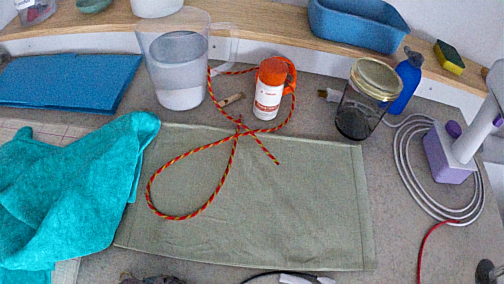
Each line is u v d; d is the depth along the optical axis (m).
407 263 0.360
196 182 0.393
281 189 0.405
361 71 0.403
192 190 0.385
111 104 0.442
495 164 0.590
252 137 0.452
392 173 0.455
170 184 0.386
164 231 0.344
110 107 0.438
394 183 0.443
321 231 0.373
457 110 0.605
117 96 0.455
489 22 0.541
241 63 0.570
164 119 0.460
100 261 0.309
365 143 0.486
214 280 0.323
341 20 0.481
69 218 0.288
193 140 0.435
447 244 0.383
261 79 0.423
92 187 0.321
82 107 0.434
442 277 0.347
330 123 0.503
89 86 0.461
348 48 0.521
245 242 0.352
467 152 0.399
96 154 0.357
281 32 0.518
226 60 0.573
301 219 0.381
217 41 0.536
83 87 0.458
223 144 0.437
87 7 0.474
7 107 0.427
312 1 0.486
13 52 0.517
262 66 0.412
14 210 0.269
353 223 0.386
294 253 0.350
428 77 0.547
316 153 0.450
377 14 0.586
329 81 0.575
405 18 0.604
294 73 0.511
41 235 0.249
